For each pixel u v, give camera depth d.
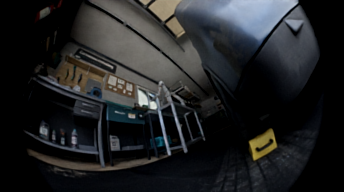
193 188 0.203
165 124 2.079
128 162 1.031
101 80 1.670
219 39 0.160
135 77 2.763
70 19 0.621
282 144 0.109
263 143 0.185
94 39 1.455
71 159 0.470
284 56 0.055
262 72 0.101
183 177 0.336
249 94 0.176
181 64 3.075
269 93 0.102
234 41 0.125
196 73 3.701
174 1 1.173
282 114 0.328
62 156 0.358
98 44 1.615
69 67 1.014
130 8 1.230
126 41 1.878
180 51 2.594
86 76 1.358
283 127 0.191
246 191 0.065
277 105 0.088
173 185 0.265
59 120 0.595
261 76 0.106
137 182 0.320
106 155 1.020
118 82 2.087
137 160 1.209
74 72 1.044
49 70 0.553
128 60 2.376
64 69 0.896
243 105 0.223
